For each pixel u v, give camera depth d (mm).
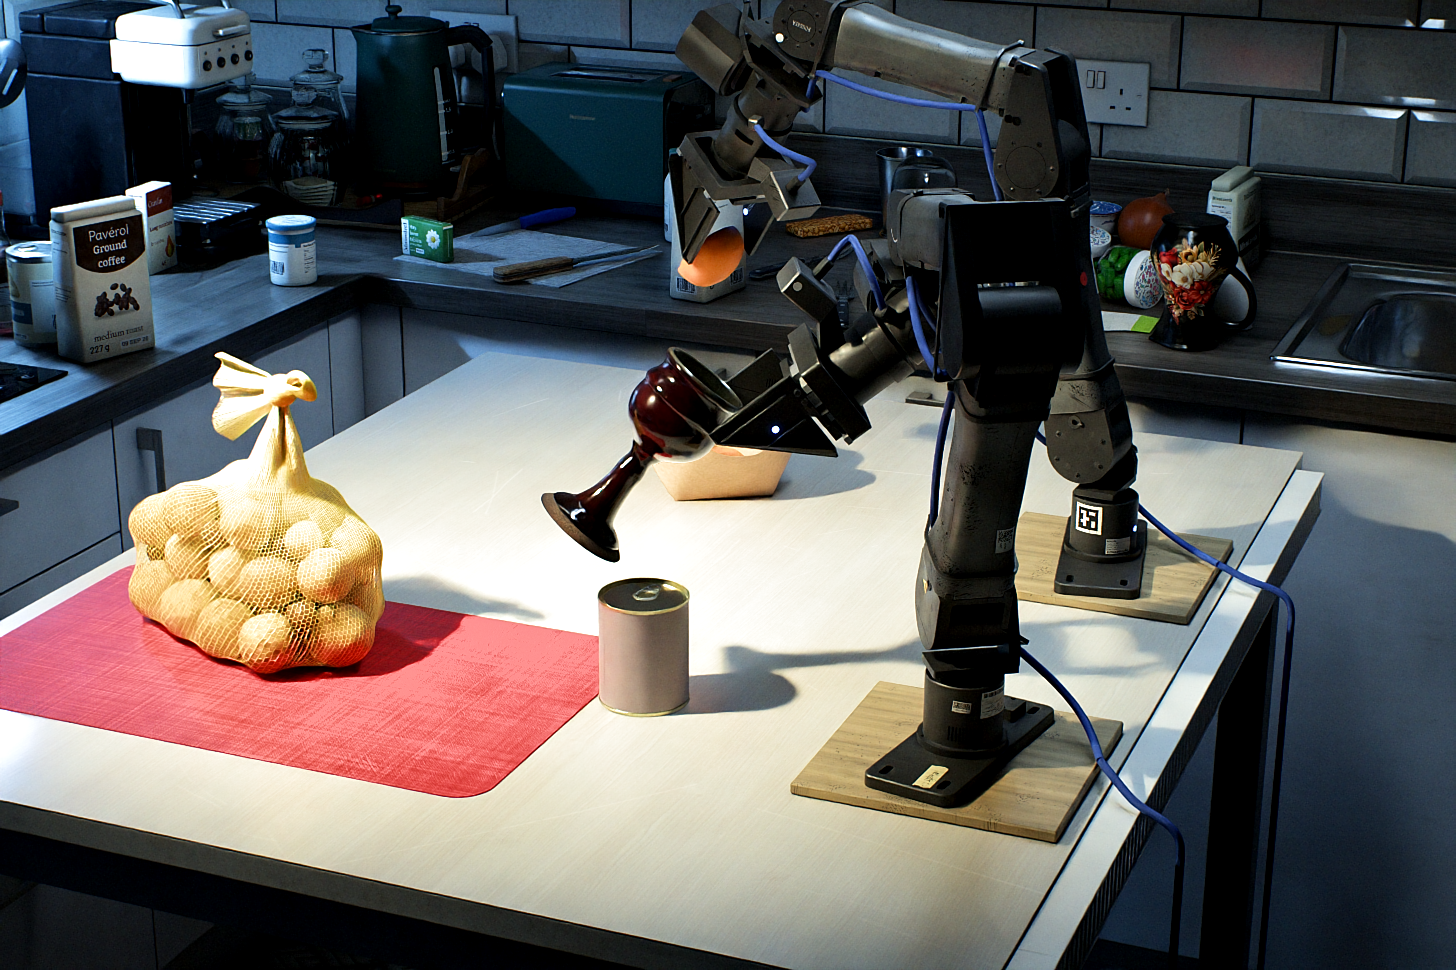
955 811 1783
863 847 1750
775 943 1622
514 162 3503
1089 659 2072
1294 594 2819
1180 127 3308
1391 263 3240
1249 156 3289
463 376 2845
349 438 2626
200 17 3138
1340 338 2910
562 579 2240
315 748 1898
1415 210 3209
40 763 1873
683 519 2392
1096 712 1970
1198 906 2990
